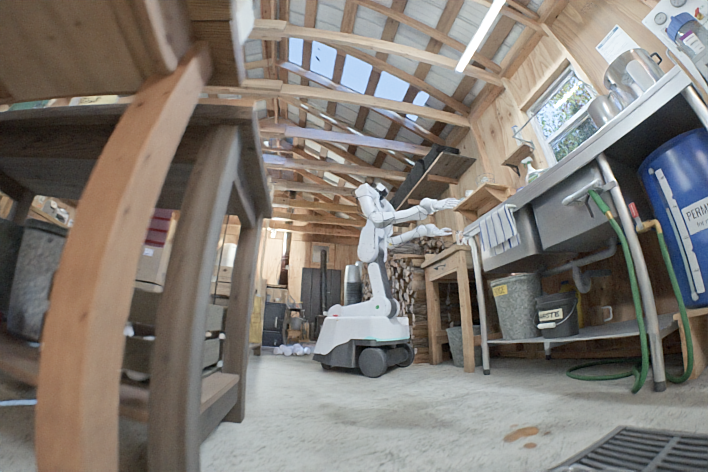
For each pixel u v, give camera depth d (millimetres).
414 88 2856
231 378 582
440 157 2615
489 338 1434
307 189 4014
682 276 490
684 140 481
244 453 422
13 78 204
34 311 384
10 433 166
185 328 326
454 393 939
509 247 1126
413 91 2896
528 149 1789
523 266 1318
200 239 385
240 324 702
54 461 98
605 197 721
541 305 969
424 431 582
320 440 536
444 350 1953
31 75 214
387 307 1641
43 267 426
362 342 1462
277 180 3931
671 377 413
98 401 154
